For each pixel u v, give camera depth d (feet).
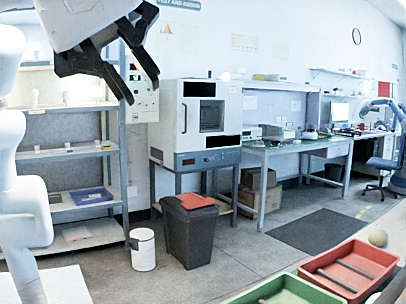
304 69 12.496
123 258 7.162
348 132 11.477
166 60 9.036
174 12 8.873
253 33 10.665
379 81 16.669
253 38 10.696
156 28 8.661
